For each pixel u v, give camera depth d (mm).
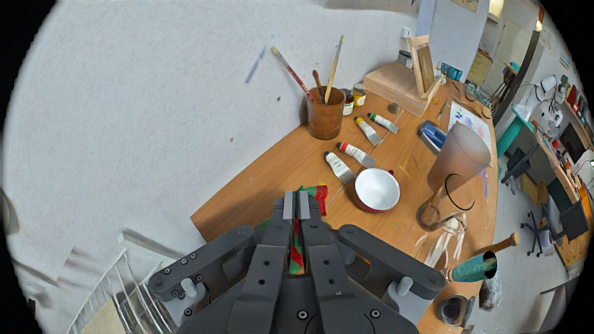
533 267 594
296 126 553
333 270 60
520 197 1074
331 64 493
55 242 102
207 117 308
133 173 235
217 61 254
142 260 325
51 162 87
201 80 254
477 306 676
